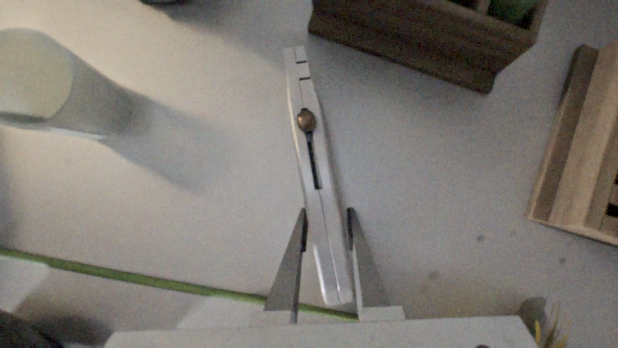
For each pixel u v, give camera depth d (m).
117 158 0.212
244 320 0.217
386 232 0.225
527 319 0.232
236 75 0.218
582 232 0.213
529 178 0.233
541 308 0.233
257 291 0.218
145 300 0.213
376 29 0.214
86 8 0.211
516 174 0.232
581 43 0.237
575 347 0.235
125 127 0.213
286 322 0.125
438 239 0.228
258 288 0.218
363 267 0.159
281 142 0.220
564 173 0.223
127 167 0.212
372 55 0.225
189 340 0.102
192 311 0.215
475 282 0.229
